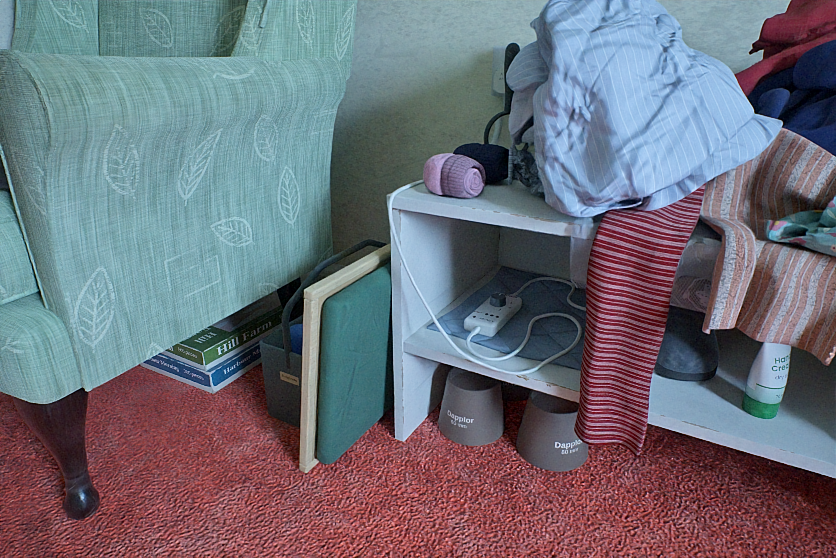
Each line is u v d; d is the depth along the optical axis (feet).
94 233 2.286
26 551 2.503
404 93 3.899
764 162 2.085
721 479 2.902
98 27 3.952
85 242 2.264
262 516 2.683
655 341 2.186
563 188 2.124
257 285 3.231
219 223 2.873
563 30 2.067
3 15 3.872
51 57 1.965
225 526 2.629
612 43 1.978
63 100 1.915
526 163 2.641
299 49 3.009
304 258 3.562
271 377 3.230
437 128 3.866
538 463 2.973
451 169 2.478
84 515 2.649
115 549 2.513
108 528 2.619
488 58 3.533
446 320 3.098
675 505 2.744
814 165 1.956
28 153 2.006
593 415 2.405
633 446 2.397
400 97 3.924
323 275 4.799
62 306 2.263
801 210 2.076
